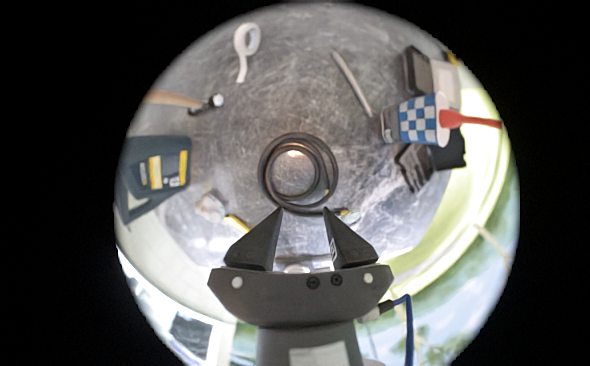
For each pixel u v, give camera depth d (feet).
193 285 2.239
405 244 1.826
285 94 0.574
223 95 0.464
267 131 0.704
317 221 1.208
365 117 0.710
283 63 0.425
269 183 0.848
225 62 0.286
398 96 0.588
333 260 0.278
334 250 0.275
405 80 0.482
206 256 1.410
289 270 1.481
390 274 0.182
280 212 0.375
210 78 0.327
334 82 0.551
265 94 0.548
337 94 0.606
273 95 0.564
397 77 0.480
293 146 0.753
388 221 1.365
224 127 0.610
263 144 0.751
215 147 0.673
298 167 0.887
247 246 0.212
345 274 0.175
